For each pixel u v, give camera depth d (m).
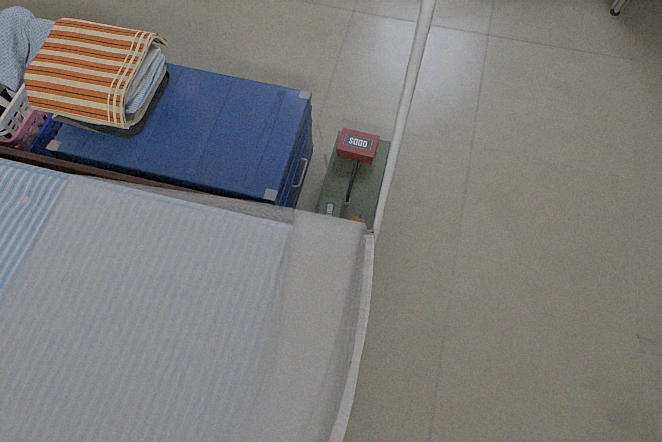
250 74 2.024
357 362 1.028
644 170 1.823
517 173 1.817
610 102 1.962
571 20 2.161
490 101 1.964
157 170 1.423
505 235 1.706
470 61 2.057
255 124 1.496
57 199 1.228
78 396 1.025
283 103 1.532
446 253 1.676
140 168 1.426
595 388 1.485
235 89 1.556
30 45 1.629
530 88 1.994
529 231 1.713
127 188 1.266
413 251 1.679
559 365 1.514
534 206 1.756
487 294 1.612
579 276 1.641
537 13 2.180
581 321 1.574
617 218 1.736
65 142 1.465
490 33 2.127
